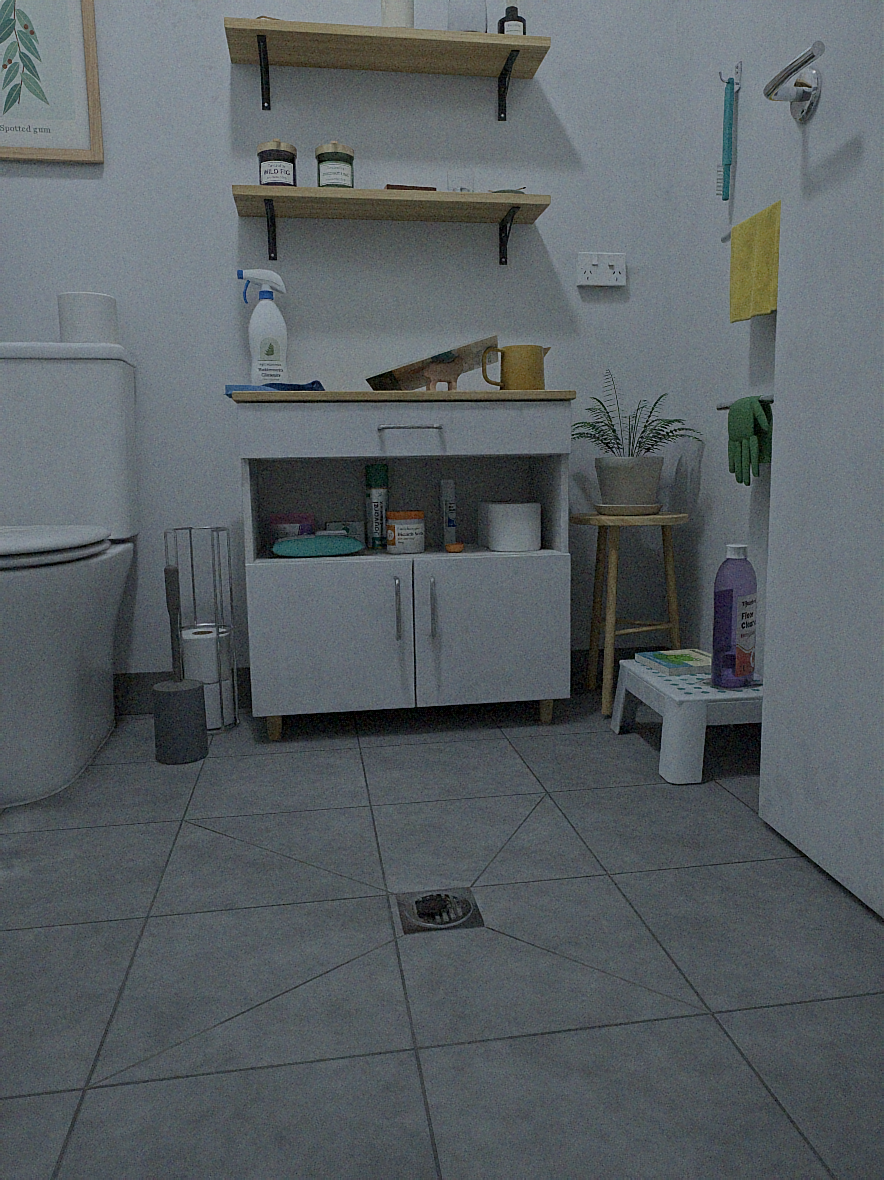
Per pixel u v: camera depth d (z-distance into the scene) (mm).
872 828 1014
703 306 1858
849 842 1062
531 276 1960
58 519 1715
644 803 1385
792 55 1131
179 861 1207
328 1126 714
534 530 1790
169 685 1614
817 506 1108
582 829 1290
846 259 1028
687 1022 839
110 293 1828
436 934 1005
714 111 1776
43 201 1783
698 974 917
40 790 1447
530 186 1932
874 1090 744
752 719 1473
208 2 1780
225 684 1807
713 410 1831
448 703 1754
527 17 1882
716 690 1503
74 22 1739
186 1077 774
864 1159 670
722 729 1765
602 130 1940
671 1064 780
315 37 1700
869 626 1007
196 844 1261
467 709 1945
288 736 1769
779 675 1220
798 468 1151
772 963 935
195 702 1614
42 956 974
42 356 1656
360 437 1653
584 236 1967
